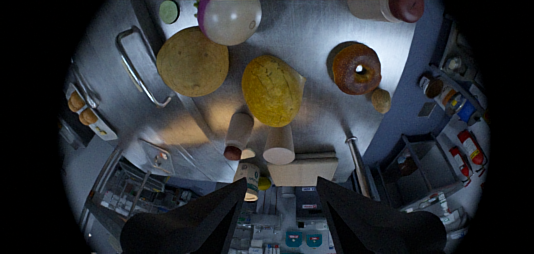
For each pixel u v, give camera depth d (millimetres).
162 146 492
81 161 881
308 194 1960
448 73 655
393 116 1352
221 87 281
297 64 235
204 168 599
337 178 579
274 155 263
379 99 228
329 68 234
